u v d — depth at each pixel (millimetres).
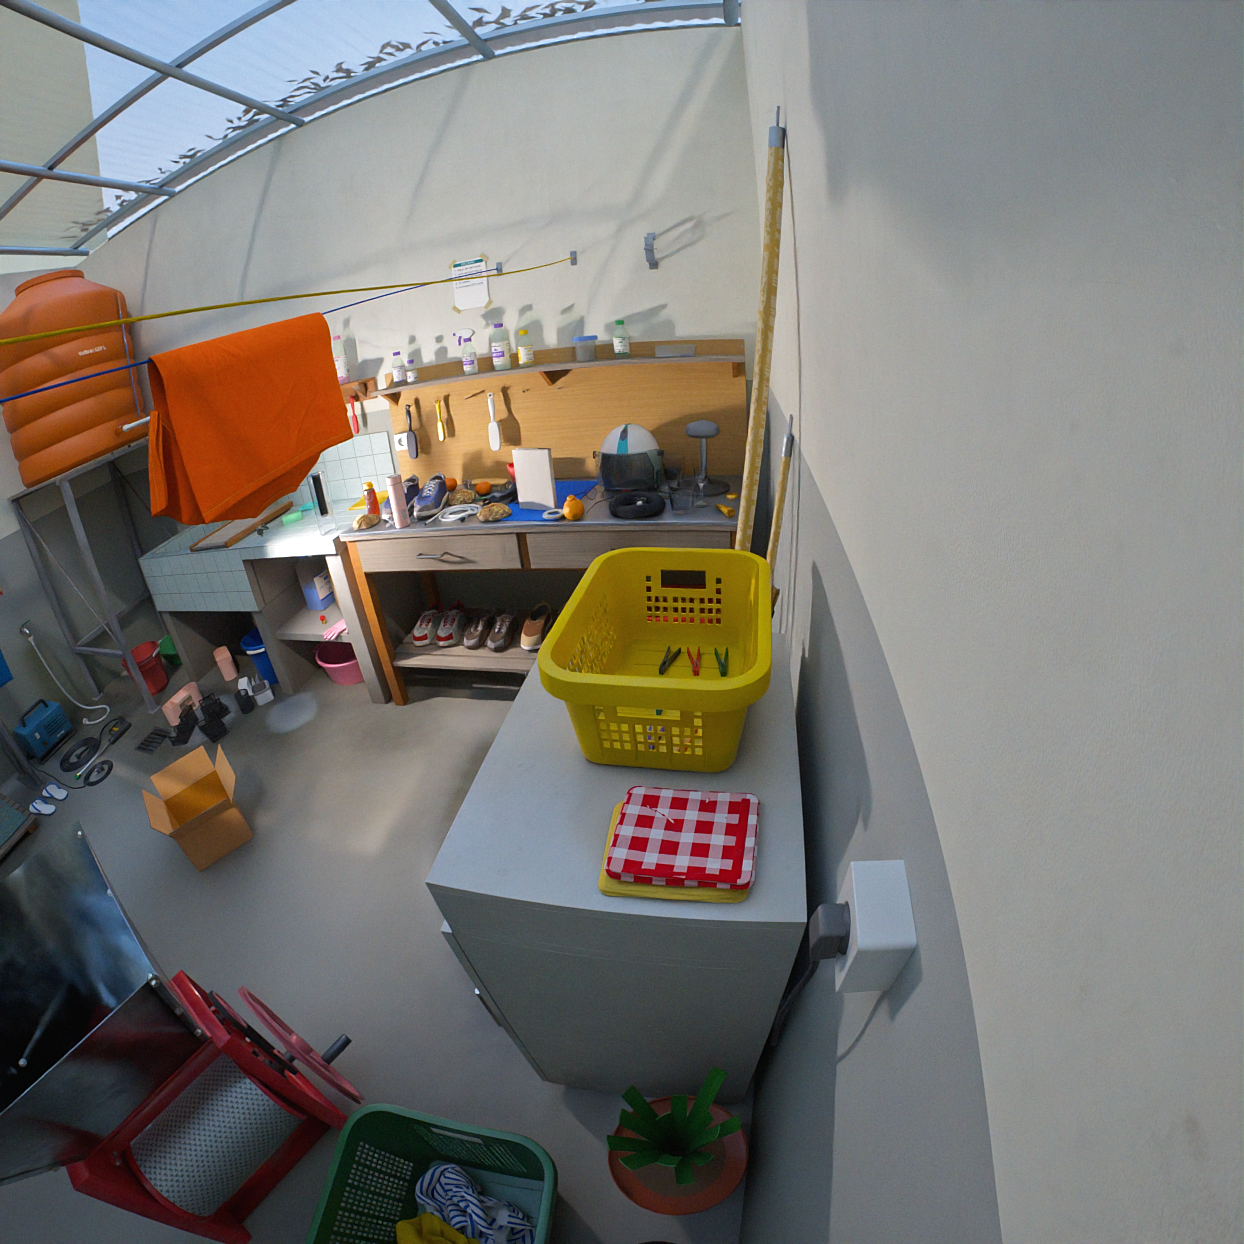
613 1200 825
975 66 144
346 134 1651
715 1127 600
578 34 1502
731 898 591
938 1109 195
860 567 553
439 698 2507
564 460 2325
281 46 1144
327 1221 559
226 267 2004
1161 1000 86
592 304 1997
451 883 633
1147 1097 77
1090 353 136
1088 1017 114
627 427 2031
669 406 2147
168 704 2392
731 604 1004
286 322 930
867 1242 208
